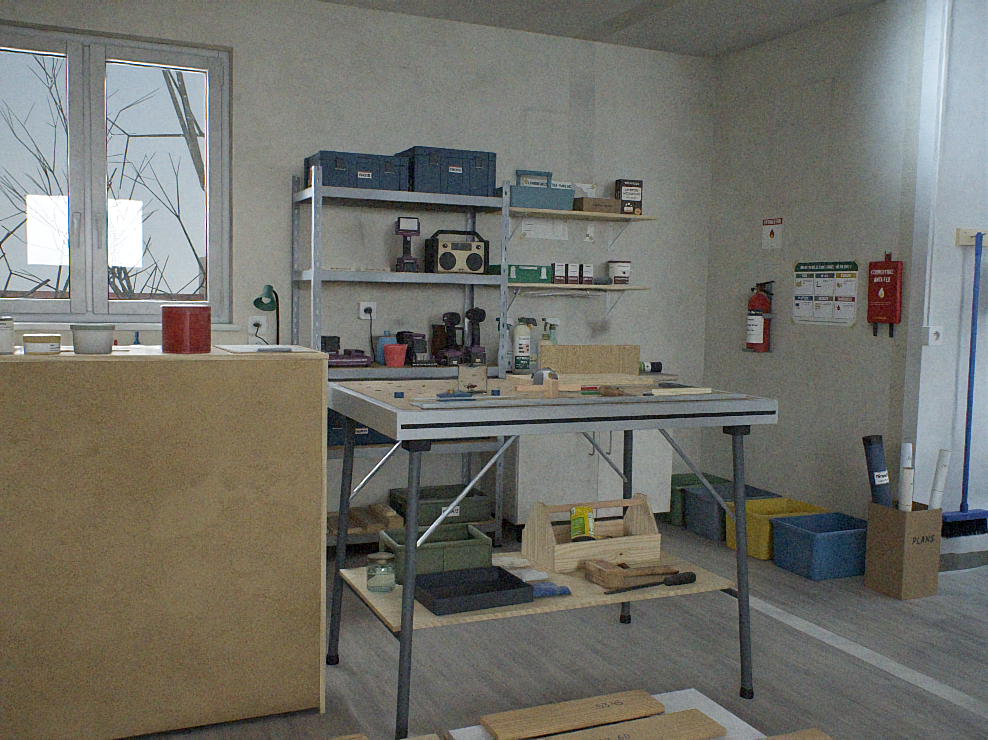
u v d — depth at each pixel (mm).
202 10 4183
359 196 4080
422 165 4249
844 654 3231
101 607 2432
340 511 2995
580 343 5085
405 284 4664
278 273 4412
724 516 4679
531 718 2280
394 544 2823
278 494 2592
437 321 4748
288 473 2598
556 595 2756
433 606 2573
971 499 4229
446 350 4405
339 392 2800
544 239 4949
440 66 4643
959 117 4007
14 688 2366
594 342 5120
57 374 2345
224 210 4373
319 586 2660
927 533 3849
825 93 4524
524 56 4817
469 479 4840
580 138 4983
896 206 4145
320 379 2612
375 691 2850
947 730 2675
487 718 2275
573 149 4972
